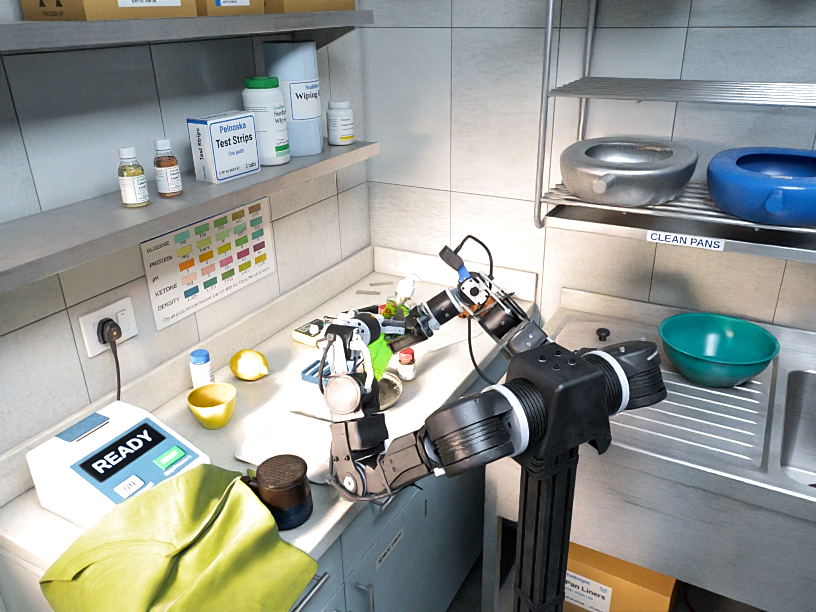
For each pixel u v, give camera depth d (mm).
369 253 2180
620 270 1834
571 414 942
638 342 1056
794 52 1466
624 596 1696
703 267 1725
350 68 1932
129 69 1299
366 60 1971
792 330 1665
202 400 1451
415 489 1533
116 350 1360
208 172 1352
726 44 1520
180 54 1397
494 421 903
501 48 1767
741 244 1355
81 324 1301
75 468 1126
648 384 1022
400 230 2136
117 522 1069
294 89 1520
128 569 1042
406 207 2093
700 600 1851
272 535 1082
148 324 1454
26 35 900
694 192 1555
